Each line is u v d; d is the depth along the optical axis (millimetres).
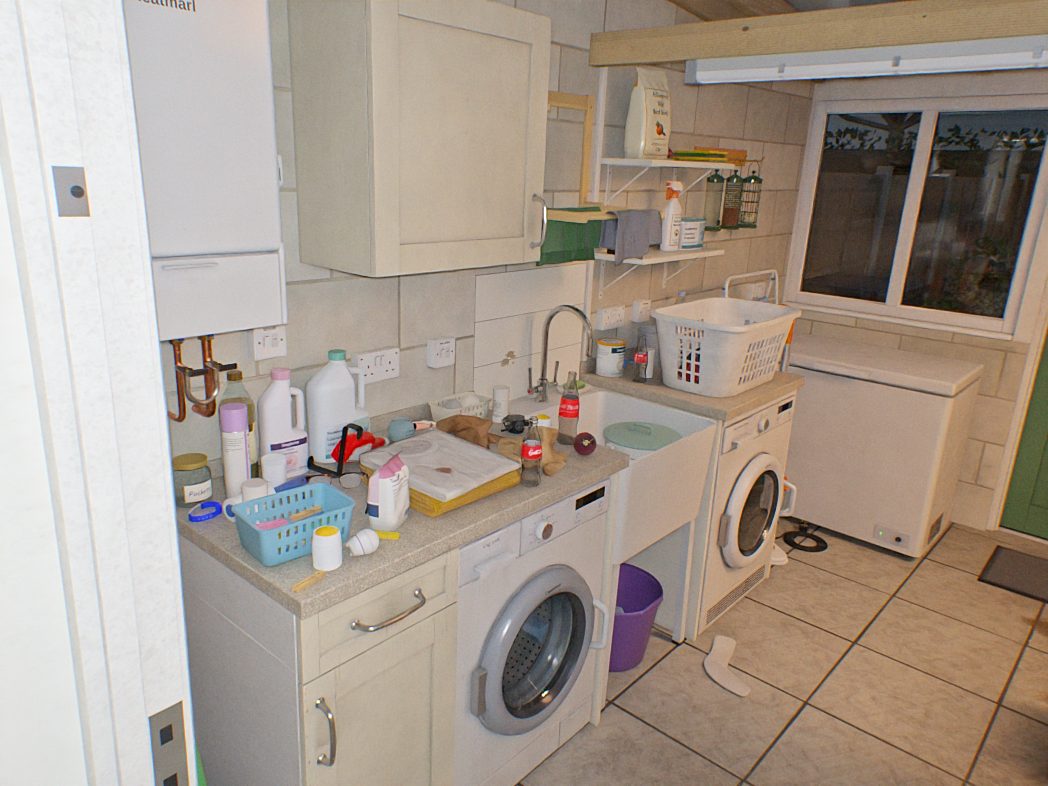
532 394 2633
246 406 1713
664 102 2703
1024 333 3577
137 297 776
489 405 2575
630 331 3153
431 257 1841
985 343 3667
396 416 2256
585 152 2650
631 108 2657
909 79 3691
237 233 1467
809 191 4110
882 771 2268
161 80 1310
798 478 3728
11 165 676
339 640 1481
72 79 695
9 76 661
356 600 1480
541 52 1972
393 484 1599
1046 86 3364
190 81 1345
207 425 1828
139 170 757
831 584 3265
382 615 1555
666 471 2353
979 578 3368
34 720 824
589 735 2344
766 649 2803
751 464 2808
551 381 2722
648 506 2327
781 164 3870
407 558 1540
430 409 2355
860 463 3519
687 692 2554
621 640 2570
